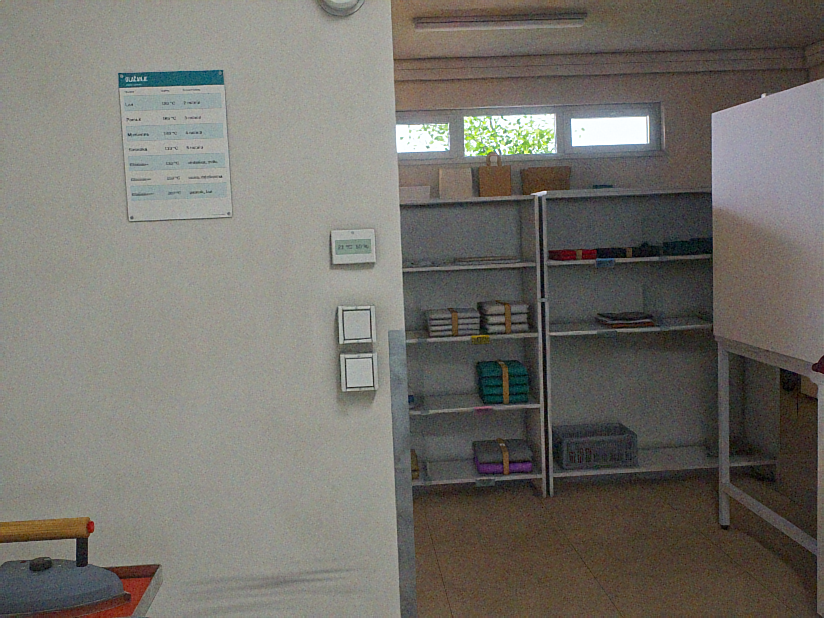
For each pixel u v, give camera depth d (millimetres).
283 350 1849
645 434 4928
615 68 7596
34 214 1788
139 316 1822
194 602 1887
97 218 1797
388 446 1883
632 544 3832
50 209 1789
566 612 3195
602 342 4861
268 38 1786
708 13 6237
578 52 7489
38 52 1759
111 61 1770
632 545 3821
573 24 6084
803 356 3145
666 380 4906
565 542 3890
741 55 7652
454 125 7686
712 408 4940
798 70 7765
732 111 3620
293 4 1783
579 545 3847
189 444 1854
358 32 1797
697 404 4931
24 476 1837
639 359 4884
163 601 1883
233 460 1864
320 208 1826
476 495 4616
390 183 1830
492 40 6849
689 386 4918
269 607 1900
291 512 1883
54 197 1787
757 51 7658
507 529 4085
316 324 1848
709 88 7728
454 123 7685
